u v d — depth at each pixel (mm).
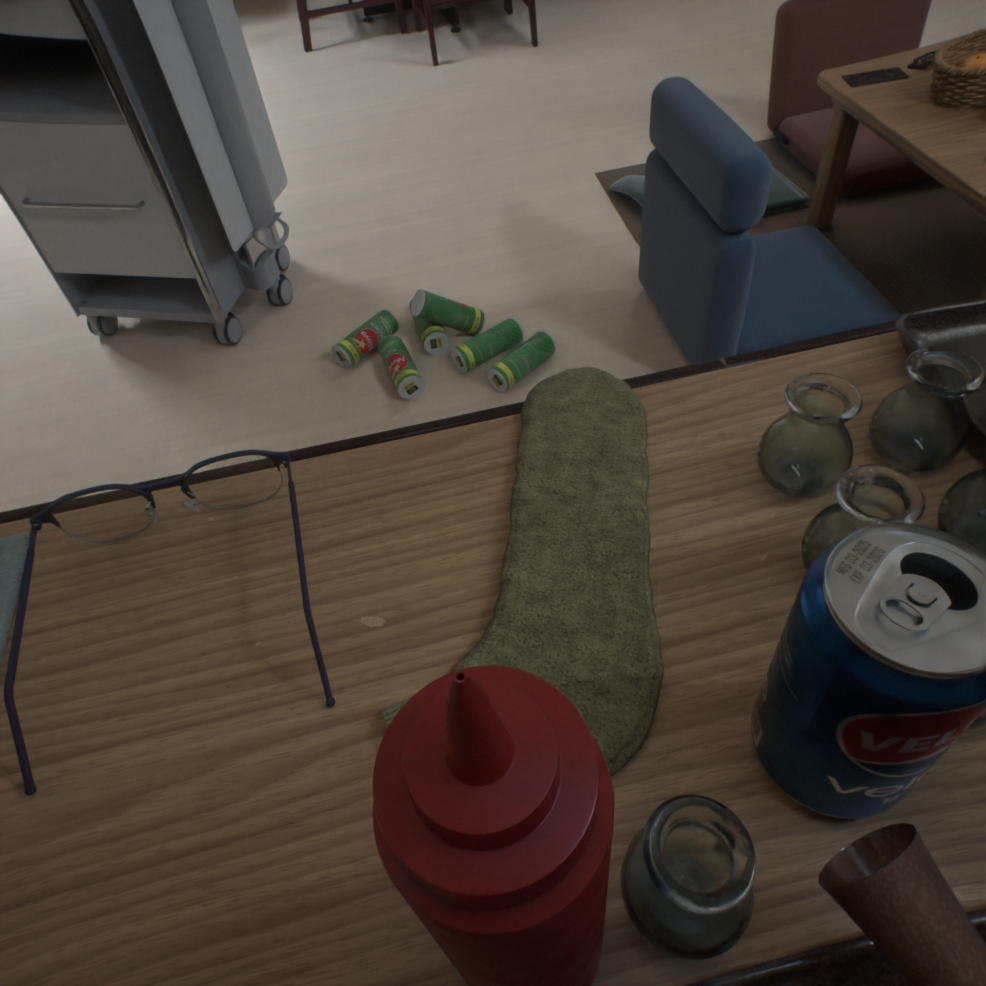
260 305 2113
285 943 291
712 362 489
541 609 366
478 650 356
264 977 284
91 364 2004
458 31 3392
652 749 327
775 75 2336
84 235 1793
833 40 2273
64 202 1731
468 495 433
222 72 1632
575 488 416
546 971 194
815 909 282
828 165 1957
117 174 1643
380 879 303
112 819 329
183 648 384
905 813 301
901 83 1765
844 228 2082
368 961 285
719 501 413
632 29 3217
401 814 154
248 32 3667
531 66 3055
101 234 1779
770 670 288
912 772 259
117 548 432
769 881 289
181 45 1520
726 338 1592
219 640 385
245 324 2060
